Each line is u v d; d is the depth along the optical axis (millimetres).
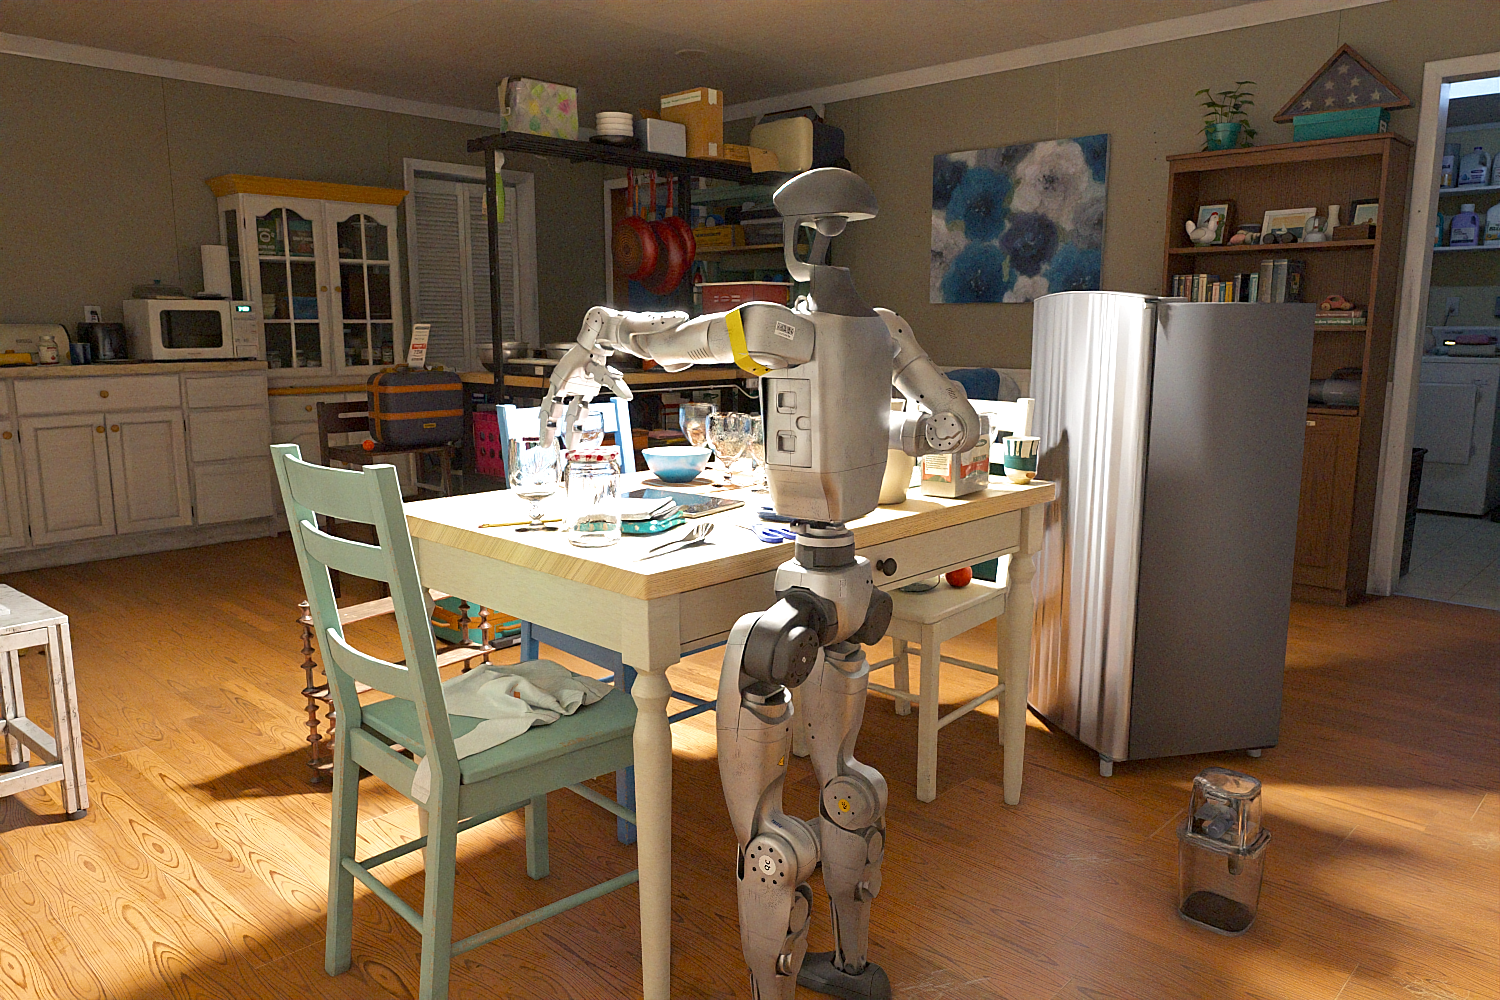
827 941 1920
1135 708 2574
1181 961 1860
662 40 4967
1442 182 6431
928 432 1537
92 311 5259
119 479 4913
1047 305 2788
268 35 4886
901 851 2246
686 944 1910
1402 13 4067
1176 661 2580
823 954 1804
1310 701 3135
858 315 1446
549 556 1655
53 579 4599
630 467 2698
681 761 2704
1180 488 2504
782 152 5213
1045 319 2803
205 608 4137
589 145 4236
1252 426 2523
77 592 4379
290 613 4068
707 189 6252
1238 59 4492
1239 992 1775
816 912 2014
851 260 6037
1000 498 2183
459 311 6881
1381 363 4133
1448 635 3795
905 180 5720
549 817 2398
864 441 1481
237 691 3211
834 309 1419
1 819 2386
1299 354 2521
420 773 1603
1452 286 6619
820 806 1734
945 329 5659
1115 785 2566
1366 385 4017
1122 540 2512
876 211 1453
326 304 5796
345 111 6082
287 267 5624
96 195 5238
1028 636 2387
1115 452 2515
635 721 1762
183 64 5399
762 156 4798
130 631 3830
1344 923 1978
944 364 5690
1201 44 4587
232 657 3536
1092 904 2042
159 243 5465
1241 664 2627
